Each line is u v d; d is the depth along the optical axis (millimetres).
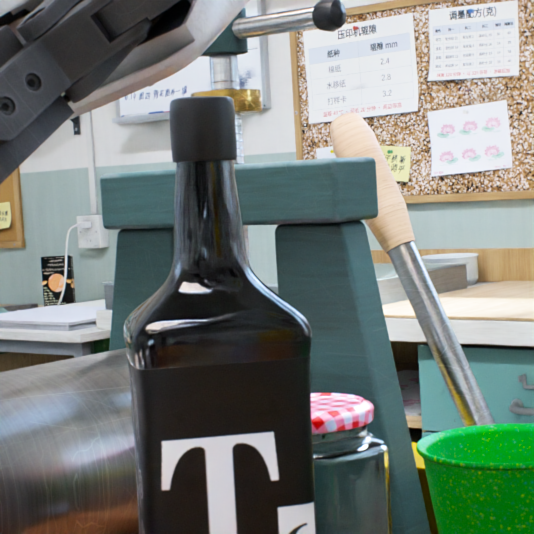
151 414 587
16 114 360
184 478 590
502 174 2651
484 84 2659
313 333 820
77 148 3458
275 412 596
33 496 657
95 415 707
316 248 813
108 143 3382
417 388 2468
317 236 812
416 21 2748
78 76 374
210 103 608
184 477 590
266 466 596
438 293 2459
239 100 846
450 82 2709
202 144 608
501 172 2652
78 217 3429
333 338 811
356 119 976
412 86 2767
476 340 2022
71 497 678
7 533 645
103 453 699
